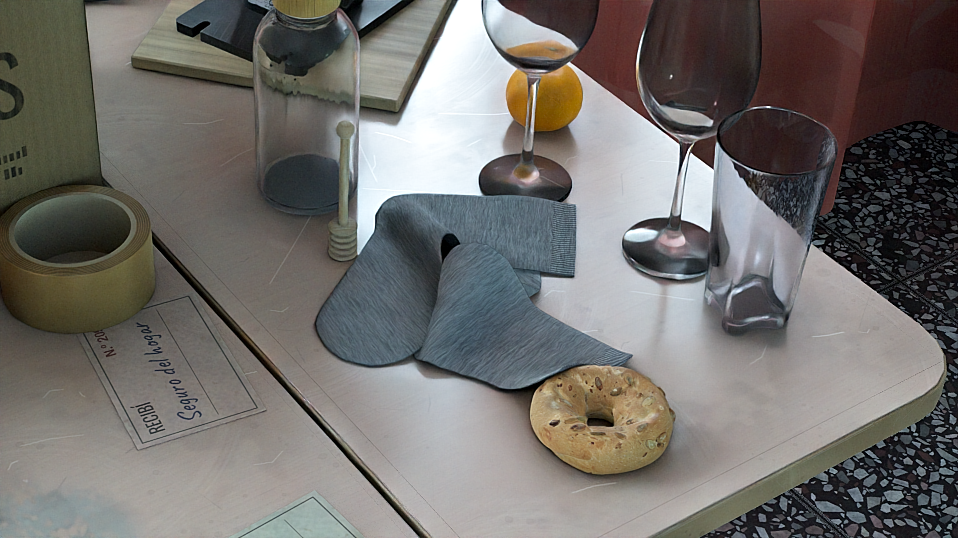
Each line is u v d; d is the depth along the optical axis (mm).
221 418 1159
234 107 1433
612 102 1467
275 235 1309
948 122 2741
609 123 1443
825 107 2470
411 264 1286
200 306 1243
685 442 1164
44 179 1255
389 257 1293
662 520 1111
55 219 1262
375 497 1114
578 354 1222
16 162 1232
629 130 1436
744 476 1144
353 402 1178
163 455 1133
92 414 1158
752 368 1223
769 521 2149
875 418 1192
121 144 1387
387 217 1319
